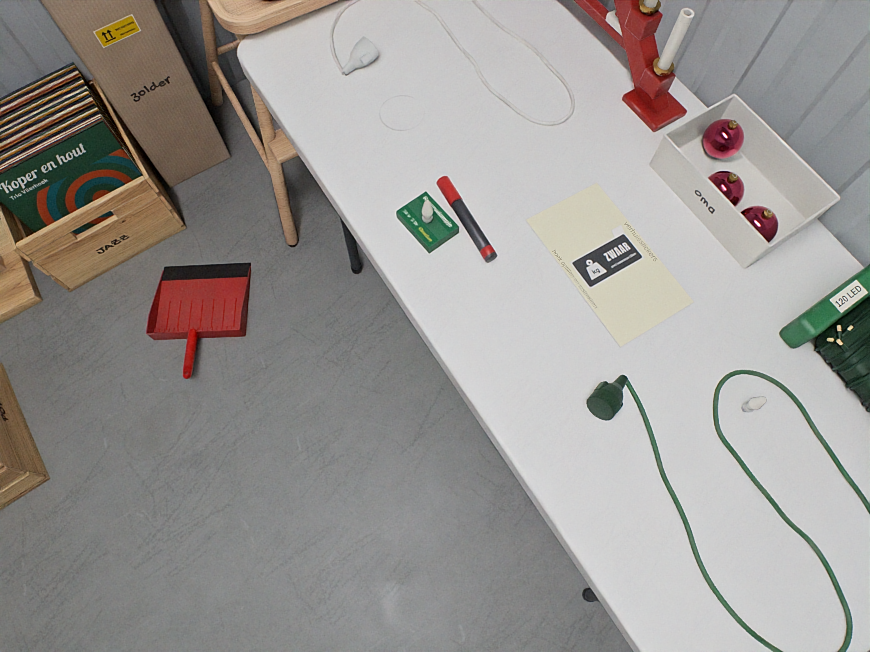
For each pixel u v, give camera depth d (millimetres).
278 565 1303
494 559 1309
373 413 1431
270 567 1302
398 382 1460
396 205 782
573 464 658
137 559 1306
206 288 1549
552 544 1320
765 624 595
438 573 1298
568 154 813
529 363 701
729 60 781
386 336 1504
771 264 750
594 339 712
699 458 660
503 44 889
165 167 1596
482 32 898
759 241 696
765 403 683
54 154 1347
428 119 835
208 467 1383
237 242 1605
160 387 1454
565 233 765
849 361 659
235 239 1608
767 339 712
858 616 596
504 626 1258
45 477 1360
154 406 1437
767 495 638
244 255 1590
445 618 1264
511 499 1357
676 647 588
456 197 760
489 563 1306
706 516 636
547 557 1310
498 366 700
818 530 629
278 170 1403
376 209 780
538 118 836
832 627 593
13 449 1291
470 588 1286
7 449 1268
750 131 778
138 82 1339
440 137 823
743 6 718
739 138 763
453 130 828
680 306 727
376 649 1241
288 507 1350
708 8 759
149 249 1598
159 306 1531
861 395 664
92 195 1491
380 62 875
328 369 1472
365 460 1390
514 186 793
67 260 1454
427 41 891
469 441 1406
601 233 765
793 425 673
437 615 1266
